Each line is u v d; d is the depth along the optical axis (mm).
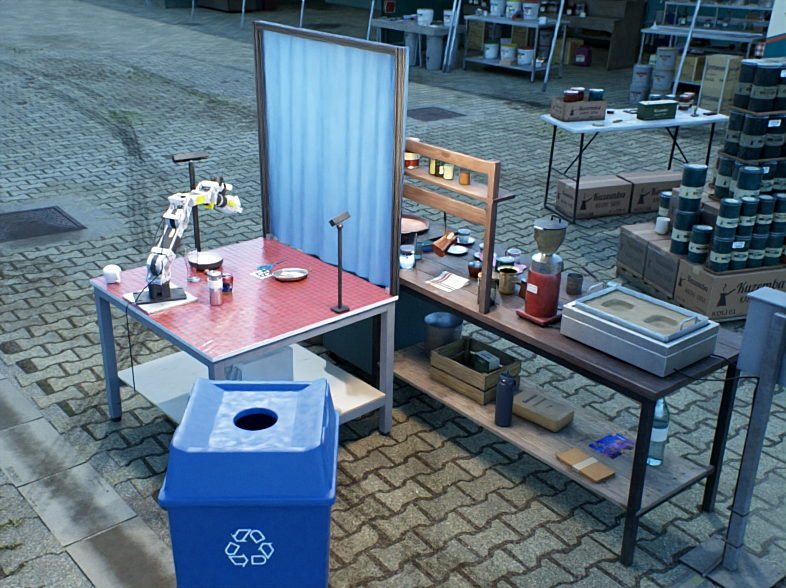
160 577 3349
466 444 4195
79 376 4740
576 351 3371
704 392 4722
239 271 4187
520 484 3918
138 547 3500
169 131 9941
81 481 3890
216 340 3507
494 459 4085
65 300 5644
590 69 14430
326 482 2632
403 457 4083
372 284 4075
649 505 3400
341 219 3618
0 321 5341
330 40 3817
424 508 3739
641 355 3213
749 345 3177
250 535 2687
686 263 5497
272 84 4294
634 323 3289
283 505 2618
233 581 2762
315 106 4092
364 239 4076
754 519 3754
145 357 4948
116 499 3770
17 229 6835
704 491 3762
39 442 4168
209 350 3426
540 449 3716
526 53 13570
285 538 2696
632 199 7481
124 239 6702
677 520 3728
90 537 3557
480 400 4038
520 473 3989
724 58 10716
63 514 3685
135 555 3459
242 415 2844
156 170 8467
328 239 4266
